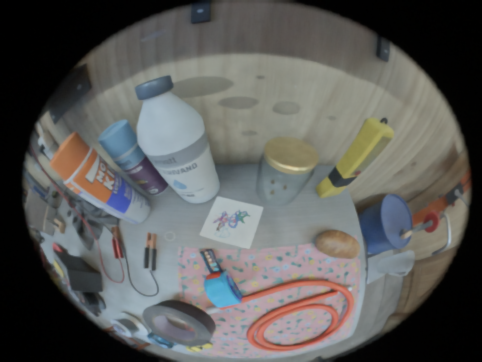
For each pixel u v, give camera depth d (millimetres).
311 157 187
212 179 248
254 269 215
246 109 217
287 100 197
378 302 501
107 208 166
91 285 95
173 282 190
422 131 161
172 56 100
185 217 271
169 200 292
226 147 305
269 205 290
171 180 200
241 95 189
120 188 182
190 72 138
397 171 383
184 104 130
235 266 219
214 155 328
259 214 278
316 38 68
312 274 204
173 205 285
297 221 270
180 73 135
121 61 66
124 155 171
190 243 241
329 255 202
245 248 240
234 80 162
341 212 278
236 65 135
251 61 129
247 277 206
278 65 133
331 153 321
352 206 286
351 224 260
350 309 119
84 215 240
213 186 265
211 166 228
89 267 141
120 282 159
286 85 168
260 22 52
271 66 136
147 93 89
